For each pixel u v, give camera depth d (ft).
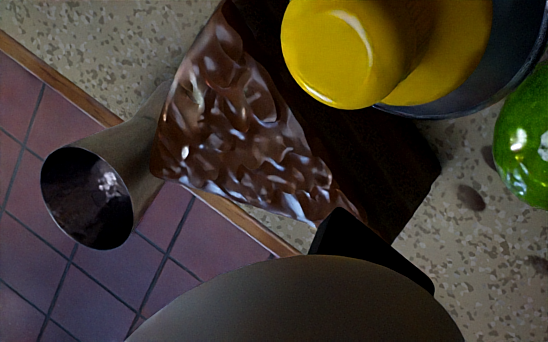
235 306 0.441
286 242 1.730
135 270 6.267
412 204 1.447
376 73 0.860
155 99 1.647
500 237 1.549
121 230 1.557
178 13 1.634
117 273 6.344
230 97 1.388
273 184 1.405
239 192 1.434
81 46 1.745
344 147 1.393
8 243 6.658
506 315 1.600
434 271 1.624
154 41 1.676
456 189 1.548
